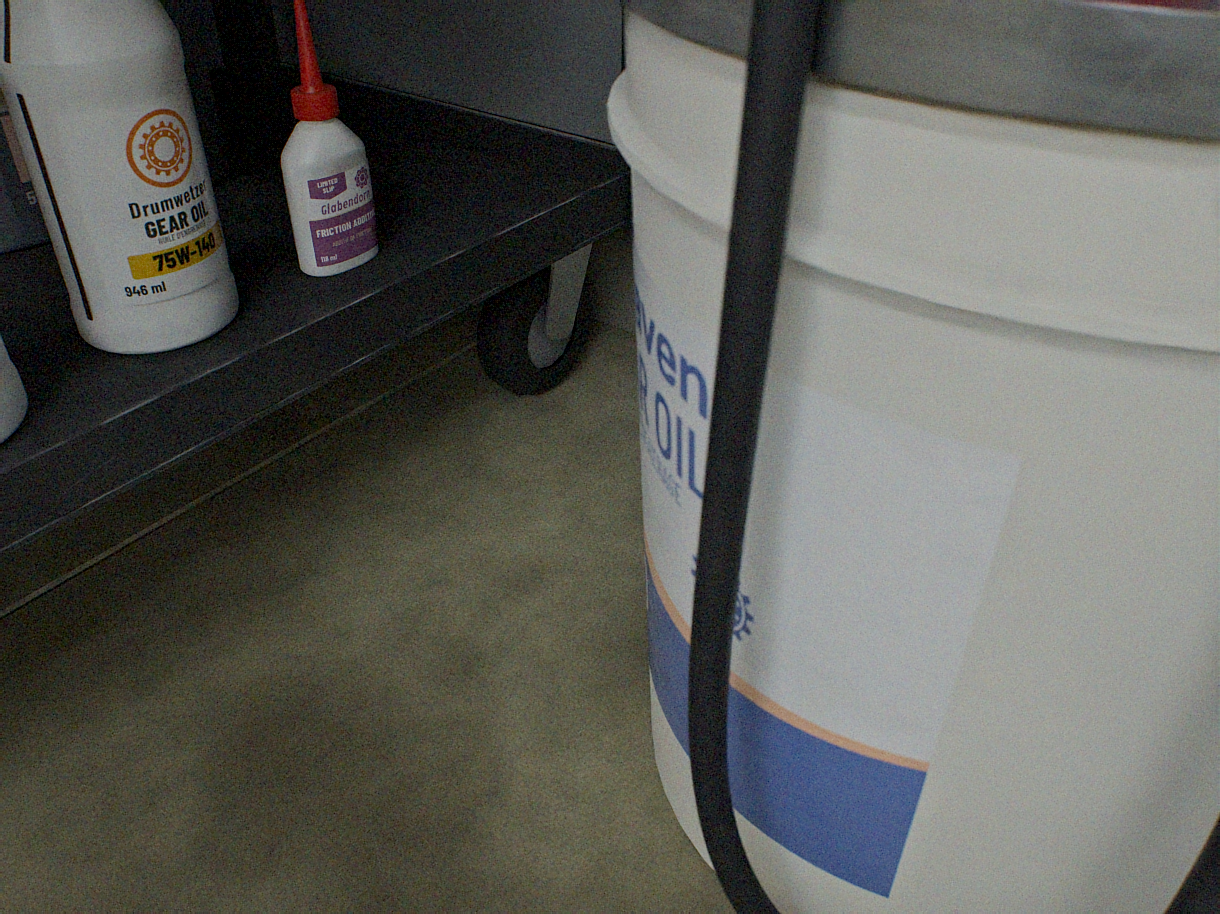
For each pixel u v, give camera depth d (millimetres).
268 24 860
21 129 462
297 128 562
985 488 243
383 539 610
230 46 868
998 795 308
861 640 292
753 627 324
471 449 686
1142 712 277
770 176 210
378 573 585
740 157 212
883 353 238
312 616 556
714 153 250
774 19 193
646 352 335
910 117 204
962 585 263
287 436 698
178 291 511
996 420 232
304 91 551
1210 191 187
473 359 784
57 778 469
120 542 606
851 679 303
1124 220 195
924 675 287
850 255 224
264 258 620
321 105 551
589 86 727
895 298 229
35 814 453
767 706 338
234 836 445
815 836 358
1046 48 178
